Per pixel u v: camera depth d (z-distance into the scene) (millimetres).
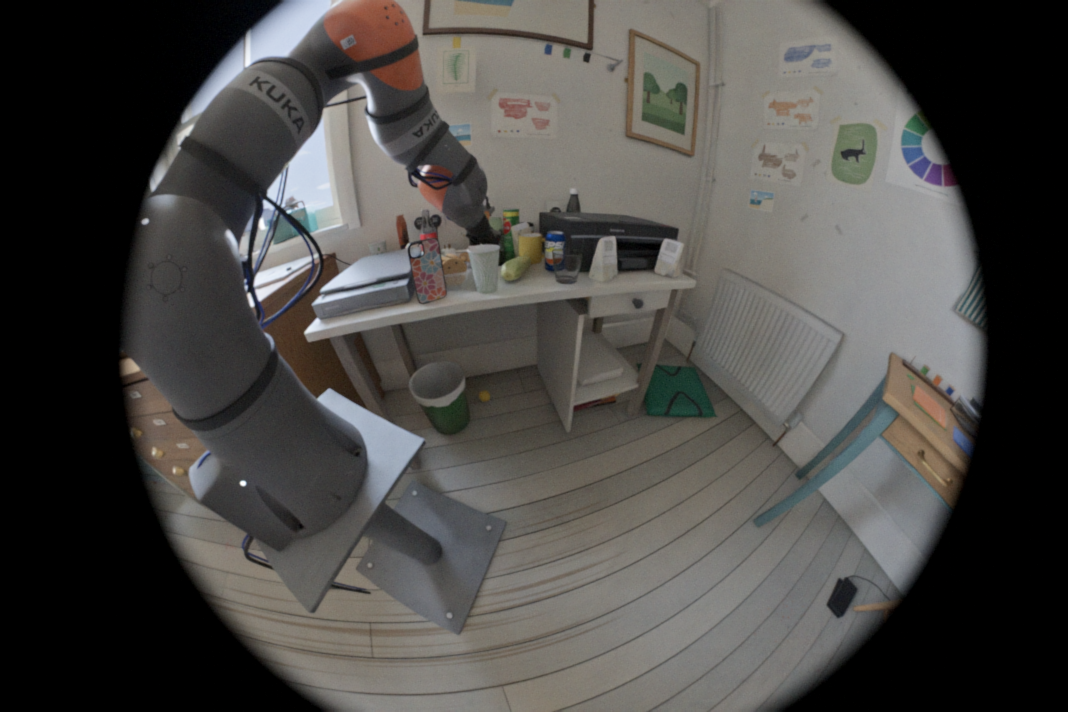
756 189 874
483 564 602
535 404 1253
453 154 396
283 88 88
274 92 83
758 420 1083
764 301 938
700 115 941
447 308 541
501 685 281
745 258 1064
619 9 520
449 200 491
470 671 305
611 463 971
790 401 839
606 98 812
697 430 1095
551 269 722
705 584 510
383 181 747
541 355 1322
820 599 301
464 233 999
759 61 506
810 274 735
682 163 1100
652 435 1088
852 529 452
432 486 835
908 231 281
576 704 237
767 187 814
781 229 819
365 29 112
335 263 807
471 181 463
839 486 578
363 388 606
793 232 765
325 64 130
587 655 368
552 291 612
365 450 325
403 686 215
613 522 754
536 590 550
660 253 758
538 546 680
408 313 512
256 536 125
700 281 1414
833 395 677
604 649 381
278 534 154
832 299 654
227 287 106
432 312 533
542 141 873
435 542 603
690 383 1307
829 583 331
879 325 462
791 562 470
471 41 521
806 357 753
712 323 1282
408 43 166
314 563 159
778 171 725
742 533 634
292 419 199
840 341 624
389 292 517
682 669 286
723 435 1053
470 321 1246
